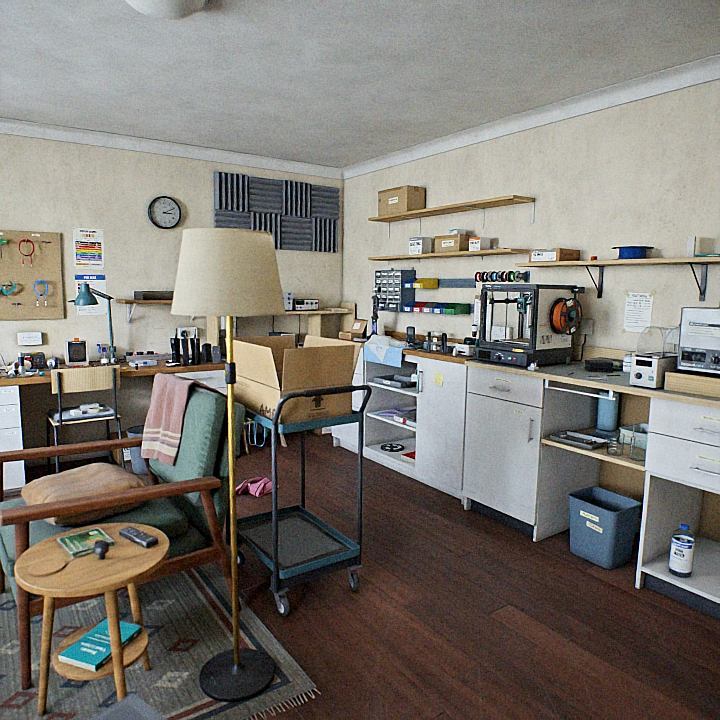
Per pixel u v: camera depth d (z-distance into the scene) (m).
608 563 2.563
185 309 1.531
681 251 2.714
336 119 3.564
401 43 2.429
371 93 3.074
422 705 1.711
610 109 2.967
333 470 3.957
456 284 4.020
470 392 3.174
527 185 3.454
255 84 2.952
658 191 2.787
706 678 1.825
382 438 4.282
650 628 2.112
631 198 2.907
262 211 4.695
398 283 4.408
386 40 2.402
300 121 3.616
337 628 2.107
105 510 1.973
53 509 1.709
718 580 2.262
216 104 3.284
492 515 3.148
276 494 2.111
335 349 2.193
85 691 1.731
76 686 1.752
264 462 4.116
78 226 3.930
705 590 2.186
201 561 2.073
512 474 2.935
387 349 3.822
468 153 3.845
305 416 2.175
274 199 4.729
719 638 2.043
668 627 2.117
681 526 2.294
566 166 3.216
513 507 2.942
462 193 3.917
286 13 2.168
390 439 4.329
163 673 1.828
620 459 2.445
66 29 2.298
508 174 3.570
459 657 1.943
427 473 3.578
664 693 1.758
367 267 4.921
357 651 1.972
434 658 1.937
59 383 3.342
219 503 2.163
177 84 2.954
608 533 2.539
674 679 1.823
